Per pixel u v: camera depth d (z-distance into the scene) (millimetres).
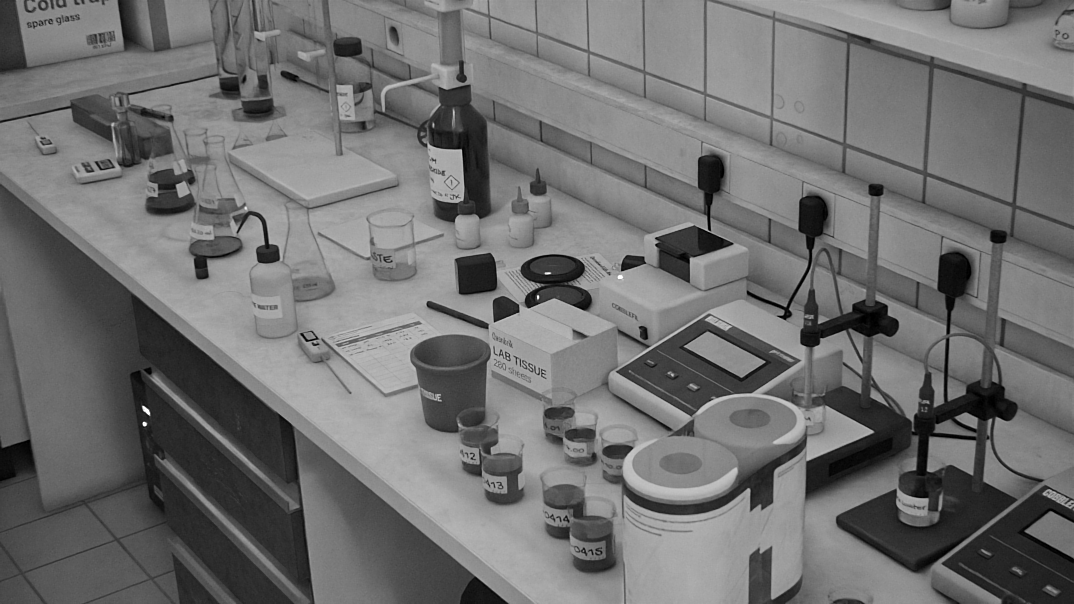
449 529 1960
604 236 2747
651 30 2622
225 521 2755
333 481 2484
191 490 2816
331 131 3279
